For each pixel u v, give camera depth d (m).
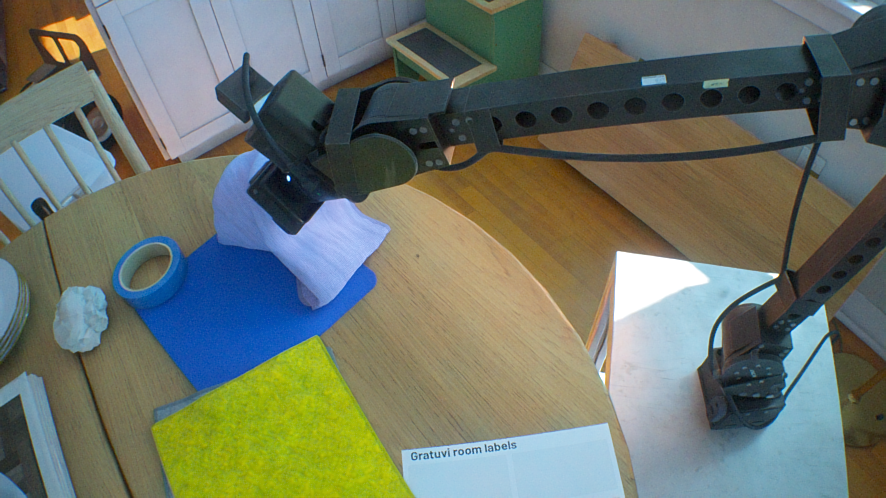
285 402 0.583
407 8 2.070
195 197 0.783
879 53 0.290
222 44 1.671
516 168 1.844
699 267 0.868
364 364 0.613
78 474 0.533
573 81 0.392
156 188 0.801
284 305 0.659
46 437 0.540
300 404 0.581
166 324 0.648
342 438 0.557
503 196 1.771
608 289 0.929
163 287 0.653
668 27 1.467
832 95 0.310
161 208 0.774
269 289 0.674
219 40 1.655
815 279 0.488
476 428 0.563
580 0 1.685
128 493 0.526
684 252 1.551
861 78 0.296
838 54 0.310
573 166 1.782
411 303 0.659
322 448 0.551
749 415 0.662
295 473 0.534
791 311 0.529
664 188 1.563
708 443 0.694
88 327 0.613
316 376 0.601
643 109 0.393
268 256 0.705
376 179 0.451
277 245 0.651
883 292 1.281
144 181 0.812
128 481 0.531
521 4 1.695
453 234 0.718
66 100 0.860
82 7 2.942
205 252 0.714
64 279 0.702
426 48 1.879
